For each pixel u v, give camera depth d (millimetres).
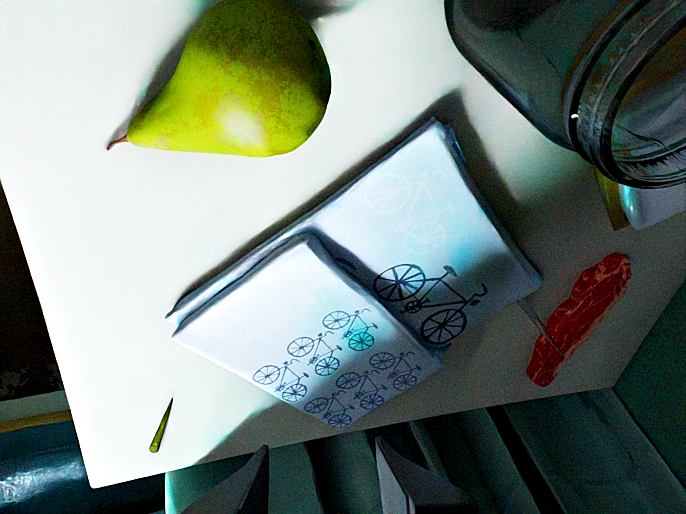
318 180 322
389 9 271
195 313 343
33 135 266
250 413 443
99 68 254
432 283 393
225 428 447
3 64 245
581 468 566
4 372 1503
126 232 310
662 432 527
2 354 1471
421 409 507
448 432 593
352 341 400
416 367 429
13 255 1301
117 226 306
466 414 579
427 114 313
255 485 231
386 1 269
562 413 617
